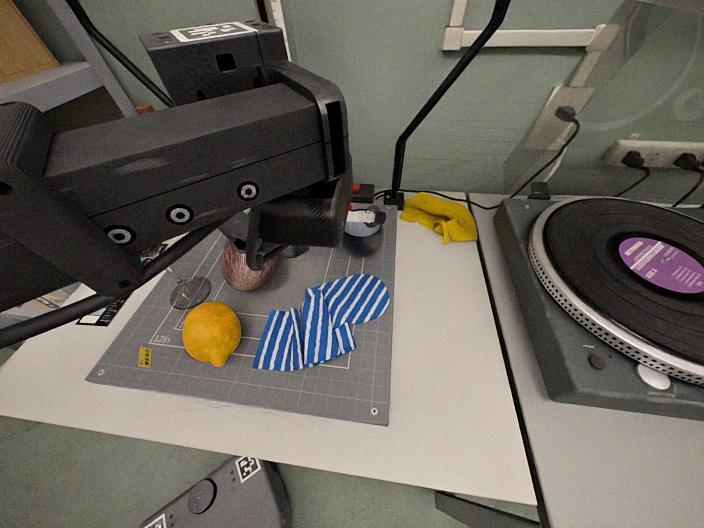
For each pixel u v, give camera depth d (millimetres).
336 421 350
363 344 397
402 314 450
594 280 345
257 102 92
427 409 356
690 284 337
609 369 301
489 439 333
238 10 457
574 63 454
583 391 289
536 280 385
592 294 332
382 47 471
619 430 335
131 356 395
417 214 616
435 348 410
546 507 293
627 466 312
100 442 956
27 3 489
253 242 144
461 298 467
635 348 294
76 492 868
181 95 103
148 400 373
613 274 351
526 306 400
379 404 344
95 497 858
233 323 371
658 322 305
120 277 81
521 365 390
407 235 575
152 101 602
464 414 351
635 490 298
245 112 87
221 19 470
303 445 334
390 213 594
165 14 475
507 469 313
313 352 369
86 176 68
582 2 398
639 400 284
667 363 281
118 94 572
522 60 460
